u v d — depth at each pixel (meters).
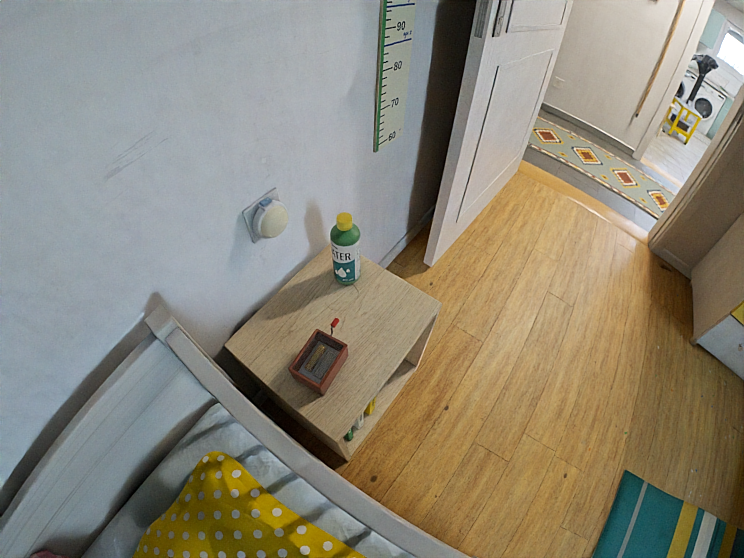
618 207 1.731
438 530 0.784
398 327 0.702
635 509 0.766
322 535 0.433
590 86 2.078
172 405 0.506
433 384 1.058
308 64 0.473
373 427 0.965
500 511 0.815
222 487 0.439
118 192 0.321
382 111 0.723
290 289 0.741
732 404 0.971
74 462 0.318
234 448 0.547
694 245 1.314
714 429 0.911
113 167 0.298
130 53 0.235
